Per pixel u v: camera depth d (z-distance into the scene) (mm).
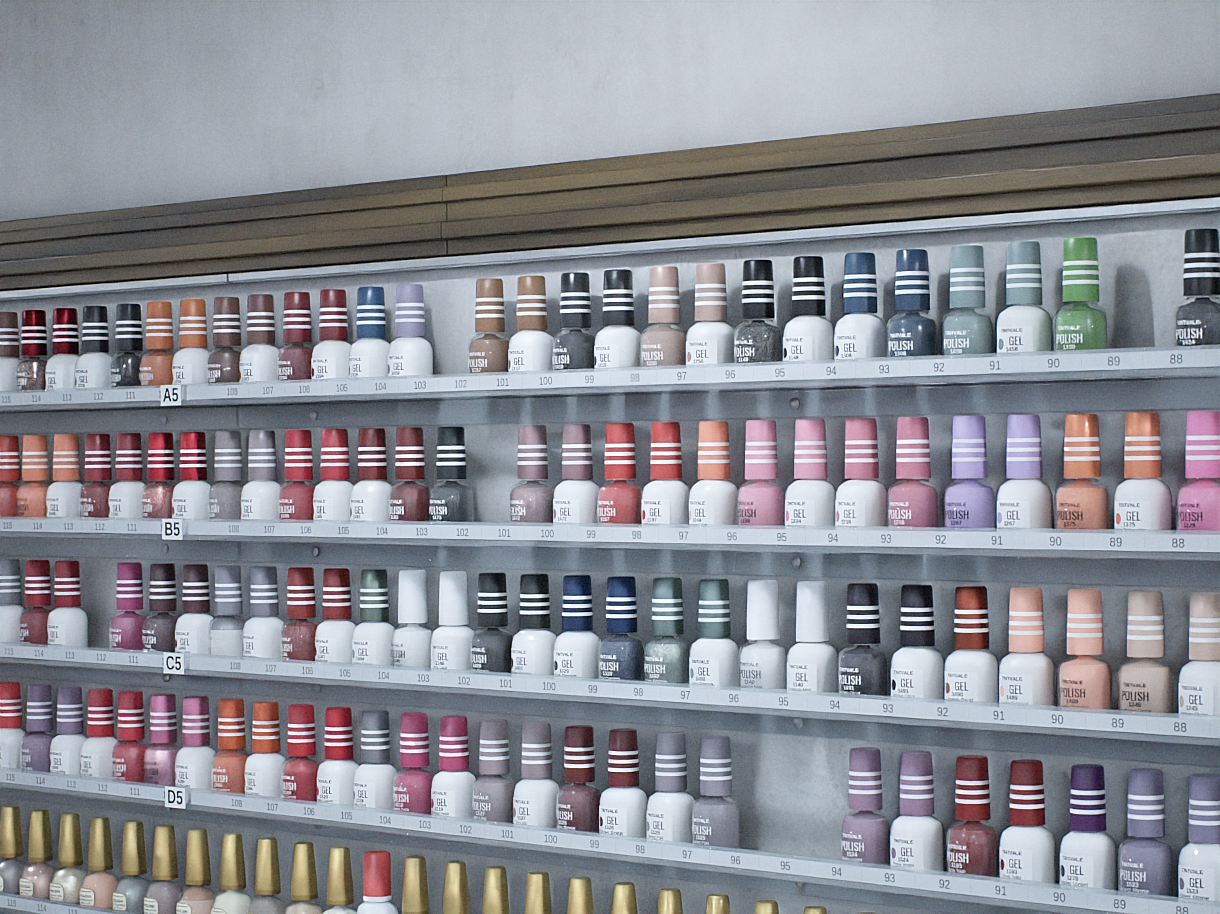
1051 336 1545
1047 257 1566
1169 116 1494
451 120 1890
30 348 2138
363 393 1865
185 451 2015
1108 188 1523
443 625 1849
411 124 1916
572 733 1767
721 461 1691
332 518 1909
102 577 2132
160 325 2039
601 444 1791
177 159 2082
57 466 2115
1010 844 1540
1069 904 1501
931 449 1620
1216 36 1504
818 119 1683
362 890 1943
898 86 1644
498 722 1817
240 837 1996
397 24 1925
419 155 1911
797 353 1636
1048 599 1568
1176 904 1458
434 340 1891
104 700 2090
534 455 1791
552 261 1818
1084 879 1510
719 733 1728
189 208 2039
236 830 2031
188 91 2073
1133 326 1530
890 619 1640
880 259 1643
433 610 1894
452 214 1859
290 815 1917
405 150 1920
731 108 1728
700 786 1697
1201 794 1467
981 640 1566
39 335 2140
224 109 2046
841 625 1664
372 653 1884
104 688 2105
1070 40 1565
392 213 1897
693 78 1748
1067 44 1566
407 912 1867
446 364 1884
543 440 1794
